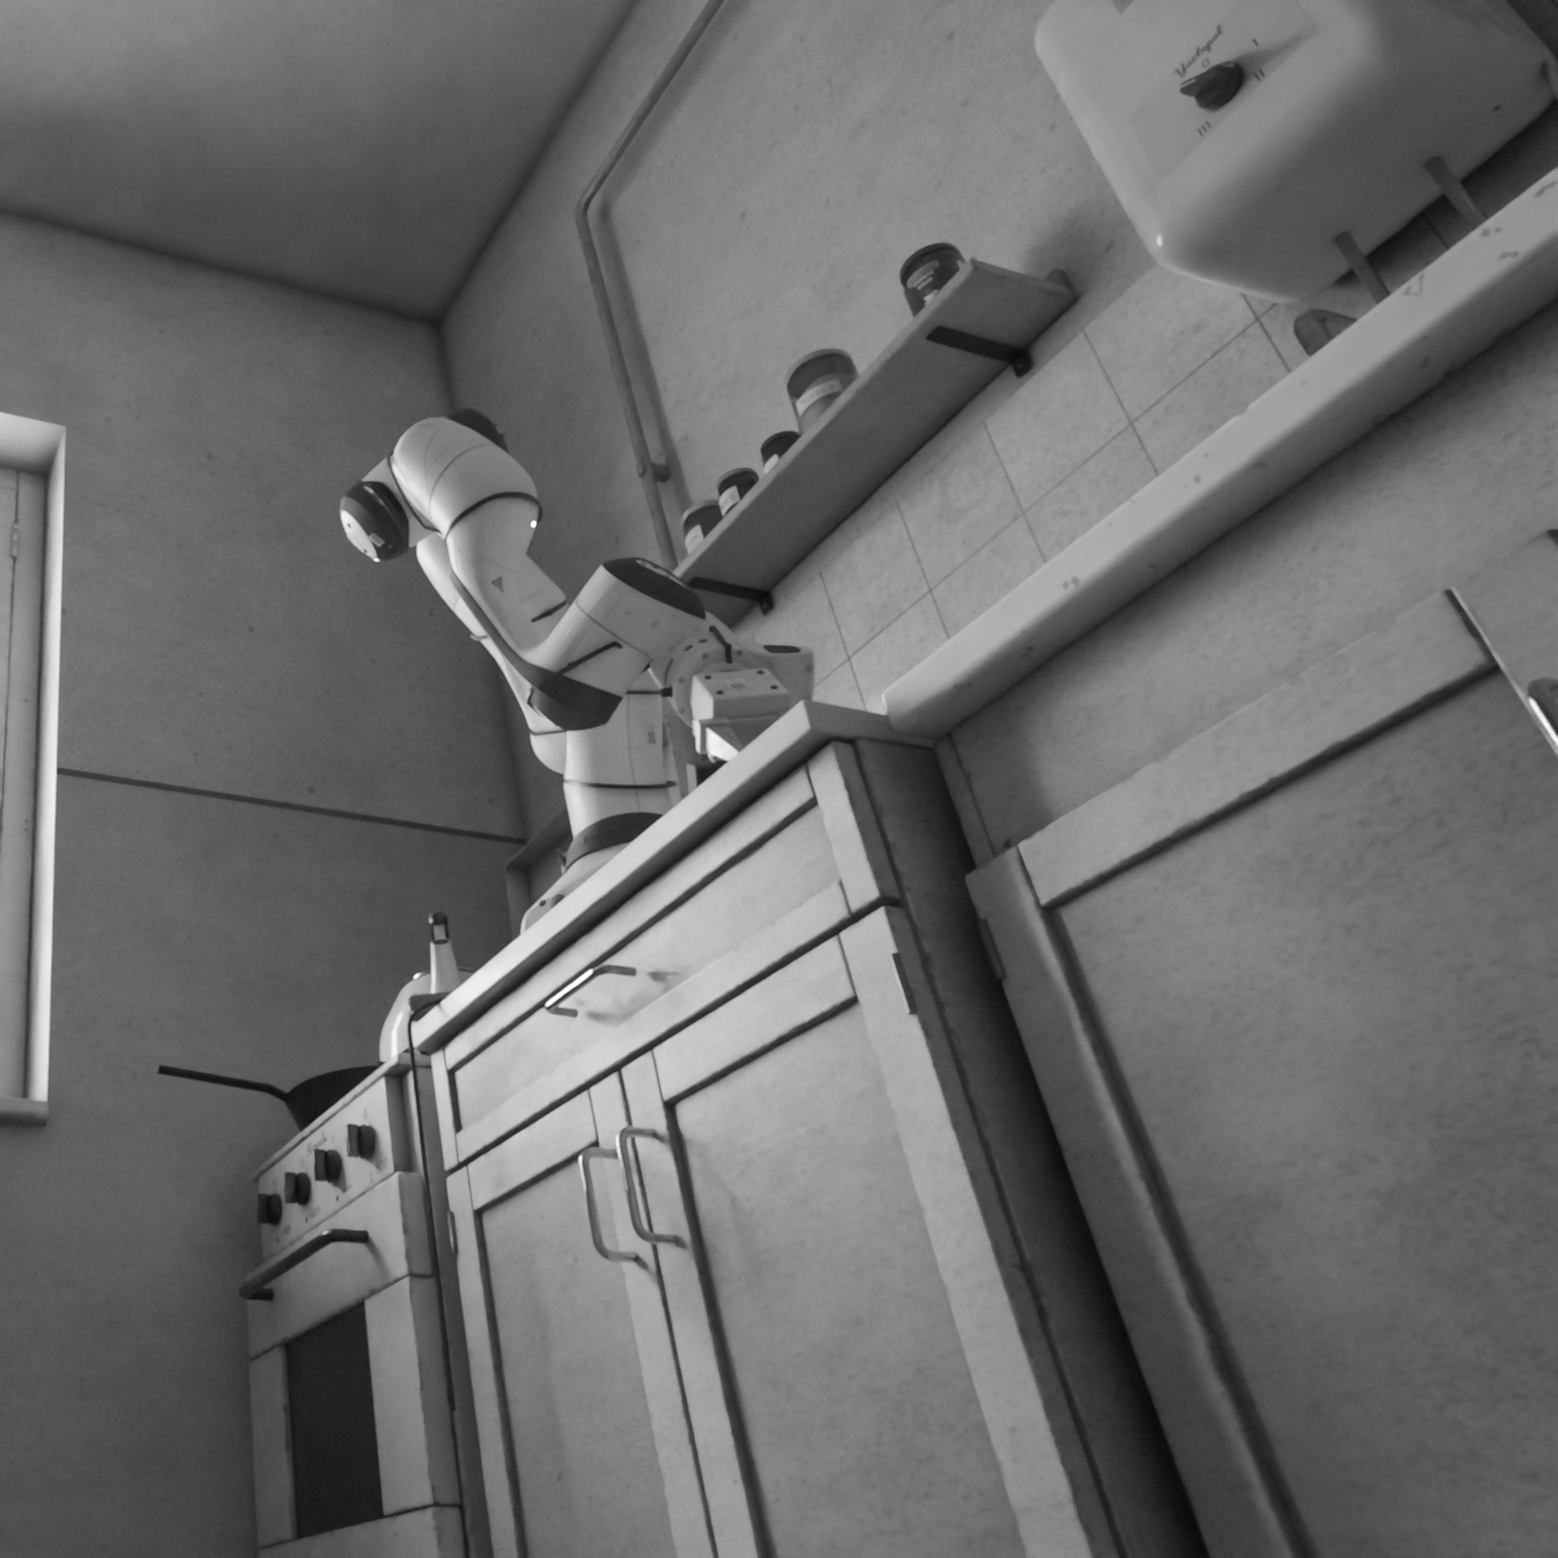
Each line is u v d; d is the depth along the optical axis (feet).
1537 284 2.552
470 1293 5.014
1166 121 4.572
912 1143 3.311
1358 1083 2.635
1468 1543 2.392
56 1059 7.168
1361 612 2.798
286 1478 5.944
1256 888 2.856
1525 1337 2.358
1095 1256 3.129
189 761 8.378
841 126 7.119
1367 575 2.798
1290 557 2.941
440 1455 4.922
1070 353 5.604
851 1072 3.546
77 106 9.719
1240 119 4.337
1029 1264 3.066
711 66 8.280
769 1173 3.759
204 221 10.503
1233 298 5.008
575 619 4.809
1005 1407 2.992
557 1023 4.793
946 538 6.045
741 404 7.523
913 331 5.736
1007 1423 2.982
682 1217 4.021
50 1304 6.553
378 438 10.405
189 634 8.877
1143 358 5.300
